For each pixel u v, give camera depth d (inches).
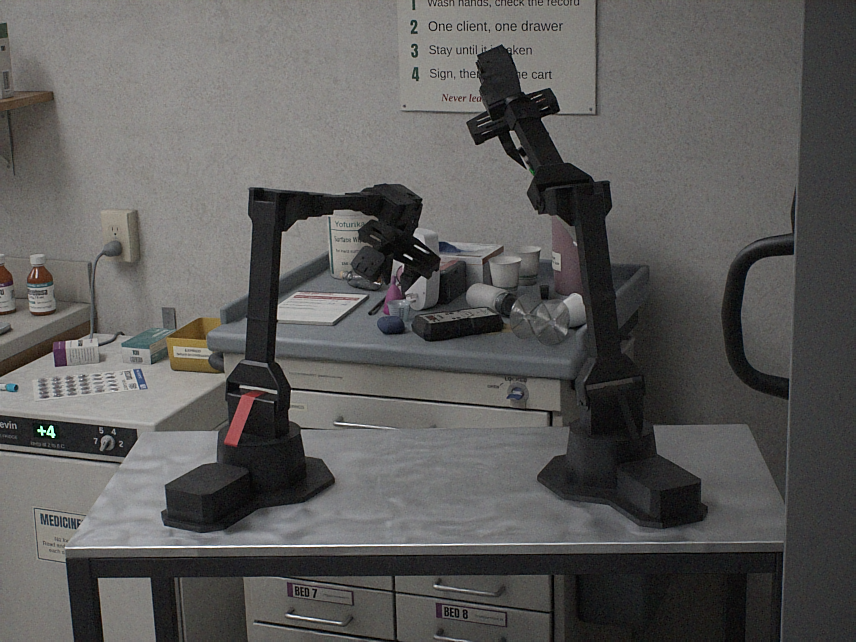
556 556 80.97
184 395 120.61
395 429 98.96
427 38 123.49
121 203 138.09
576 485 87.62
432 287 113.11
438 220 127.66
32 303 137.27
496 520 83.93
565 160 122.42
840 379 32.55
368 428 106.45
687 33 116.38
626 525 82.72
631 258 122.65
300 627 115.09
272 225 87.34
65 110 137.57
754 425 122.74
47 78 137.34
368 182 128.98
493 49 95.40
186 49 131.68
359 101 127.32
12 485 120.50
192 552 81.85
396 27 124.46
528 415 103.41
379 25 124.93
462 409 105.03
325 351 106.97
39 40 136.59
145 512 86.59
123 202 137.99
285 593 114.26
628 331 117.43
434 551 81.16
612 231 122.61
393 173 127.96
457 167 125.81
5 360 129.64
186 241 136.75
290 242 133.10
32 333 132.78
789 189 116.80
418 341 105.99
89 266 140.45
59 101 137.54
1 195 142.45
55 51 136.31
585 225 87.05
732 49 115.52
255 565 81.95
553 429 98.04
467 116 124.34
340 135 128.74
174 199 136.04
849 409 32.65
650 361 124.39
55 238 141.60
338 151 129.20
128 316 141.05
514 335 106.72
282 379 88.25
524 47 120.86
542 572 81.26
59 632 122.80
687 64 117.00
